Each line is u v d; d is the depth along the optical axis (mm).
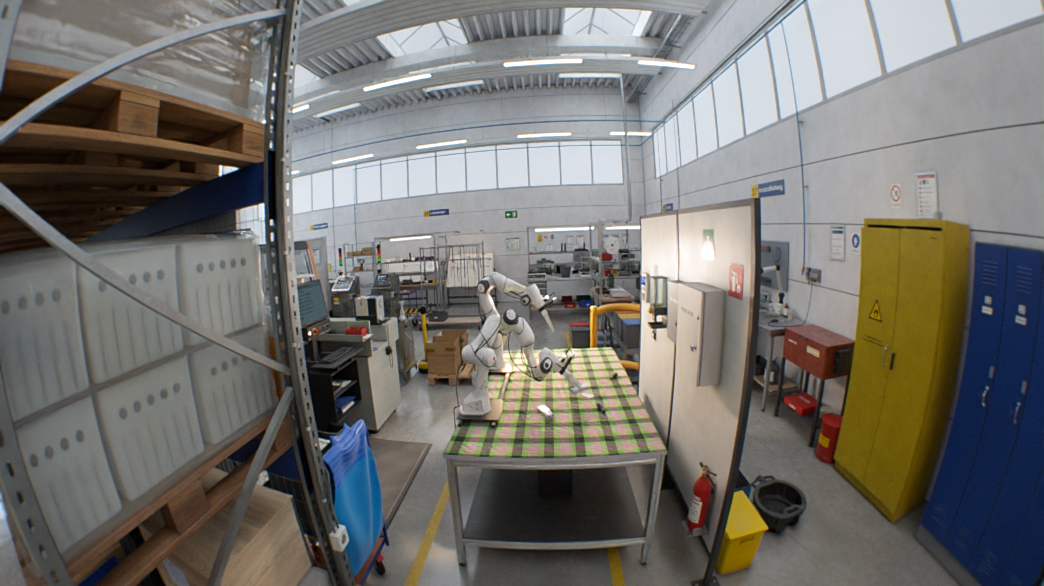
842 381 2612
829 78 2460
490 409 2397
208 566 789
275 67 1041
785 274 3779
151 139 597
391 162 11317
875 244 1727
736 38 4202
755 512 1702
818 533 1589
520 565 2034
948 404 1091
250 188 1080
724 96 5054
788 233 3679
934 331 1110
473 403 2352
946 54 826
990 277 628
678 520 2207
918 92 1254
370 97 7789
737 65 4417
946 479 839
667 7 4481
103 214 994
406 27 5094
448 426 3956
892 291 1552
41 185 544
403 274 9033
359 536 1542
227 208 1102
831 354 2400
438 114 11051
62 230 909
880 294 1690
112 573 360
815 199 3049
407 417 4173
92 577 706
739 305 1530
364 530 1628
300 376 1147
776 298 4033
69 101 340
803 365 2769
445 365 5117
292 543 1219
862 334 1902
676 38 6571
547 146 10721
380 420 3771
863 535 1341
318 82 7990
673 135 7805
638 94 10223
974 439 656
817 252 3093
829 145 2660
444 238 11520
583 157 10777
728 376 1635
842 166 2498
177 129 818
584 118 10570
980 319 716
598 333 5187
